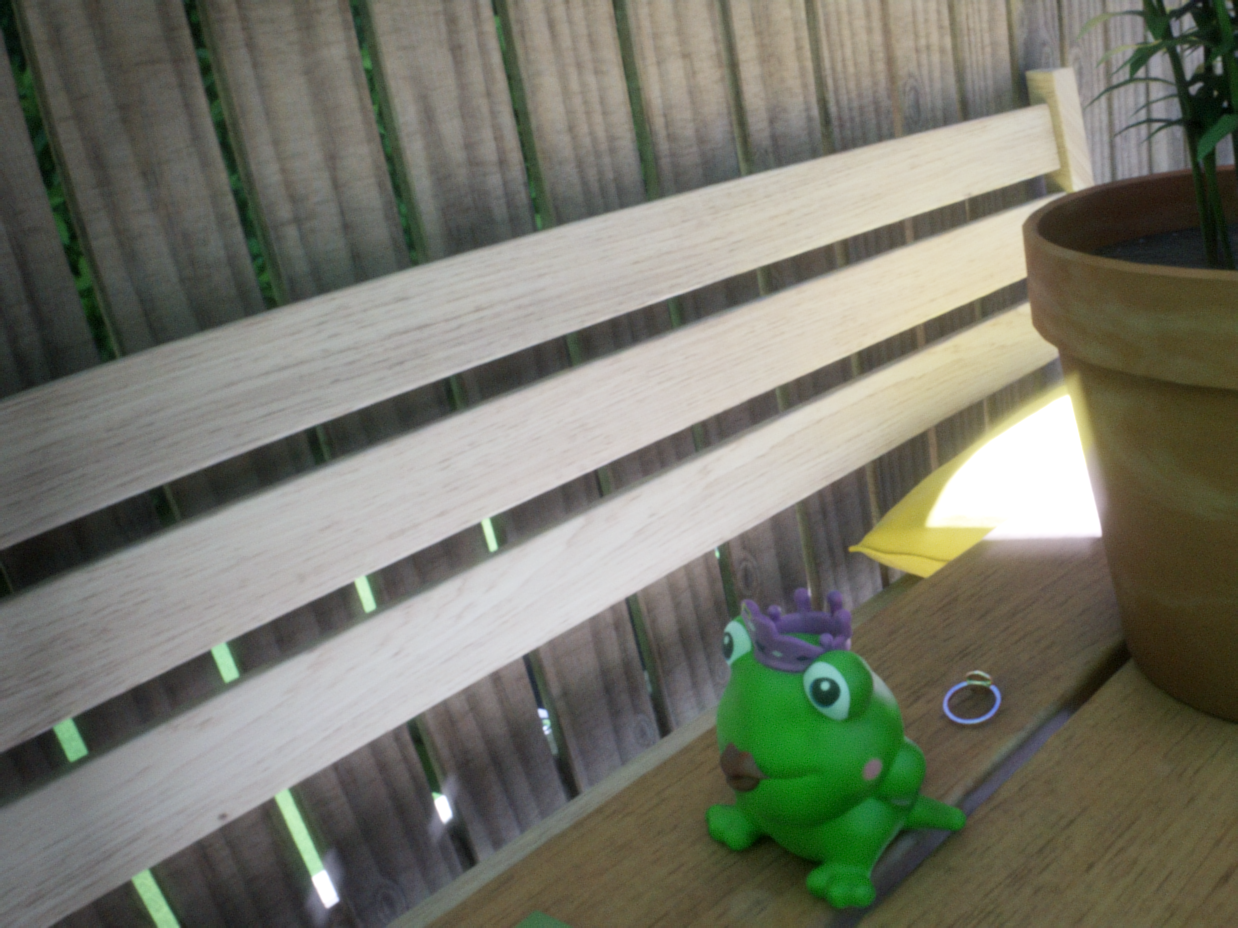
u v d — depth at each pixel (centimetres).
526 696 93.1
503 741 92.0
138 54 61.1
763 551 112.5
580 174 87.9
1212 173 36.5
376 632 72.5
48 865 57.3
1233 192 45.2
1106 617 45.9
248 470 71.7
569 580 83.7
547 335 81.6
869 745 31.4
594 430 85.0
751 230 96.0
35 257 59.0
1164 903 31.6
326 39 70.0
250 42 66.2
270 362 66.7
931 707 41.3
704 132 96.8
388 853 84.9
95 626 59.4
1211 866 32.7
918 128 118.9
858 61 109.9
